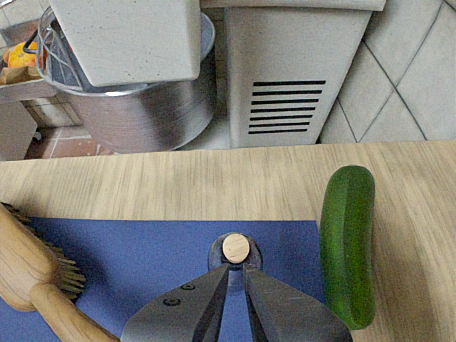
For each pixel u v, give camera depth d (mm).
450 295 207
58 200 269
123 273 225
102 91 929
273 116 684
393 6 453
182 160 297
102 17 253
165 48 293
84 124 700
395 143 308
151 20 262
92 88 882
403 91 463
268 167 290
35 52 601
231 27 484
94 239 242
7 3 691
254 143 786
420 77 412
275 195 271
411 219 252
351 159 295
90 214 260
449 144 308
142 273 225
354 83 649
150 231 247
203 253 235
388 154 299
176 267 228
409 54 432
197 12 337
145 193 273
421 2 374
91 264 229
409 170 286
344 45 504
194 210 262
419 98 421
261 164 292
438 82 372
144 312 69
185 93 631
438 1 332
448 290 210
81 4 237
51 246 231
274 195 271
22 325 194
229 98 680
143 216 259
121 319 203
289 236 243
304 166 290
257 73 561
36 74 933
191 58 309
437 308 202
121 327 200
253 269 120
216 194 272
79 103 587
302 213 259
